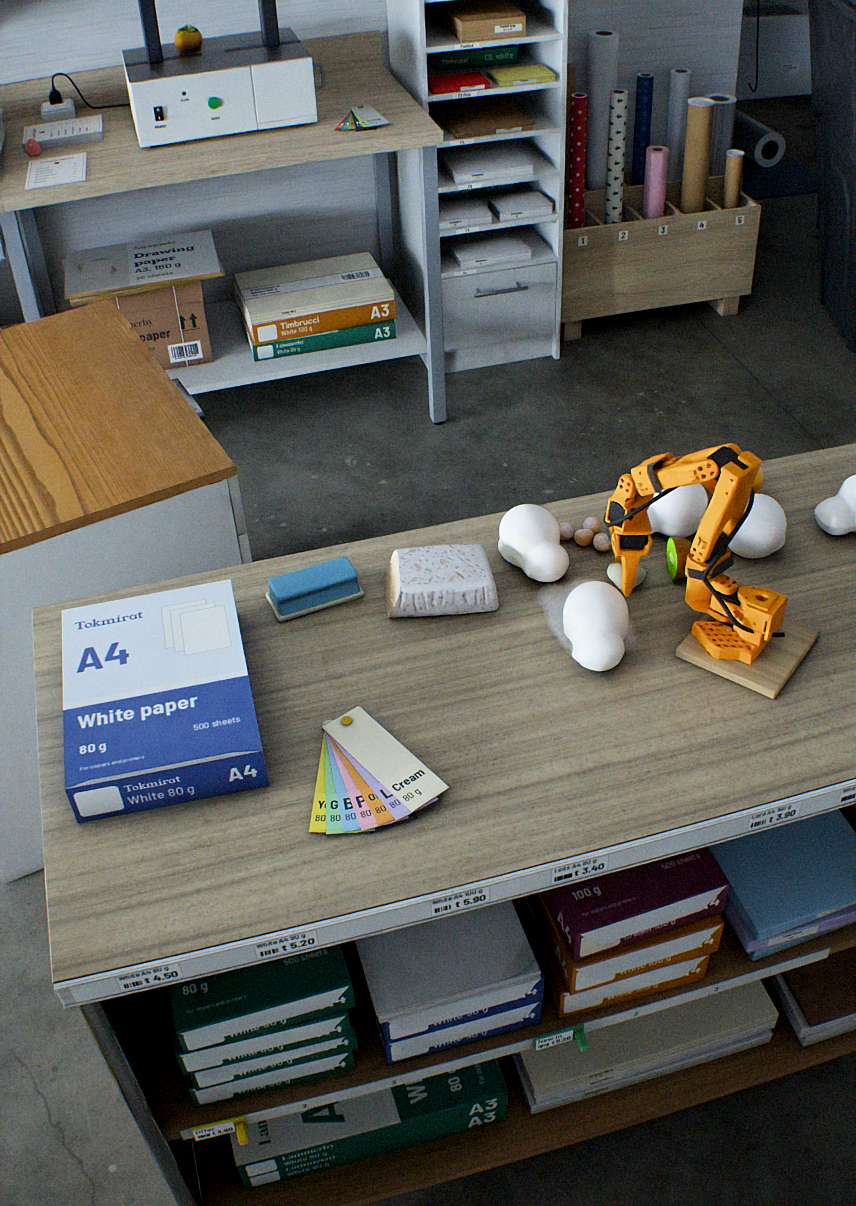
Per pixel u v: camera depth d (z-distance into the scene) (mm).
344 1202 1747
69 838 1296
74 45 3163
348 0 3298
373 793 1320
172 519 2042
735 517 1406
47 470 2055
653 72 3688
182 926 1206
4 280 3534
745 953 1643
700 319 4023
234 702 1366
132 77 2839
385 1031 1471
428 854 1268
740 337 3922
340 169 3620
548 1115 1846
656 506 1635
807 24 3883
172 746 1316
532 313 3706
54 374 2312
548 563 1565
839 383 3686
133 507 1988
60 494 1998
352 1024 1465
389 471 3387
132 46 3212
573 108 3469
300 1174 1776
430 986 1465
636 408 3601
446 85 3187
